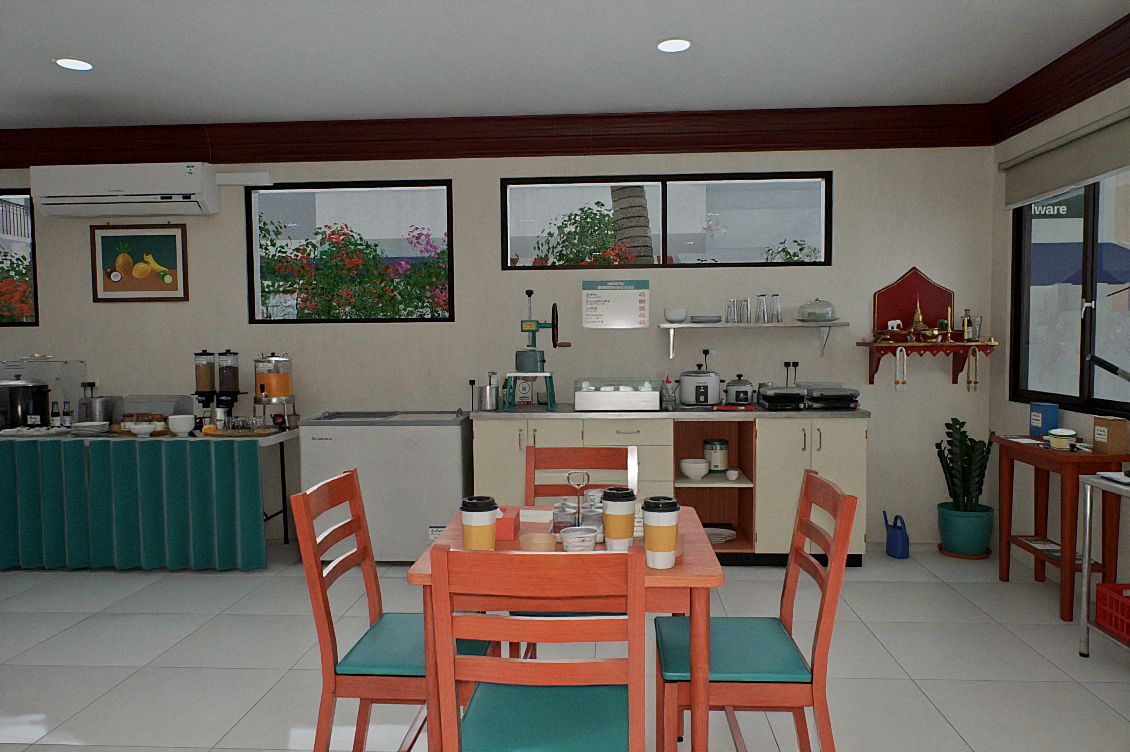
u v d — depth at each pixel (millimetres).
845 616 3651
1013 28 3529
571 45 3684
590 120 4844
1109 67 3620
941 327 4753
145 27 3425
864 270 4851
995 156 4746
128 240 5108
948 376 4856
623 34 3556
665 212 4925
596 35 3565
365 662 2072
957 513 4545
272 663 3182
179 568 4420
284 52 3739
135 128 4994
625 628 1515
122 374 5167
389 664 2060
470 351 5023
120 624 3636
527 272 4974
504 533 2155
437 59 3853
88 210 4956
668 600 1869
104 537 4454
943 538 4656
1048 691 2870
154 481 4419
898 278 4841
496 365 5018
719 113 4778
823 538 2136
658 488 4400
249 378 5118
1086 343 3909
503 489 4452
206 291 5103
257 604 3893
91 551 4429
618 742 1650
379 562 4601
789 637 2225
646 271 4930
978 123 4743
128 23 3380
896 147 4781
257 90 4307
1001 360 4688
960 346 4508
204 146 5028
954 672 3038
